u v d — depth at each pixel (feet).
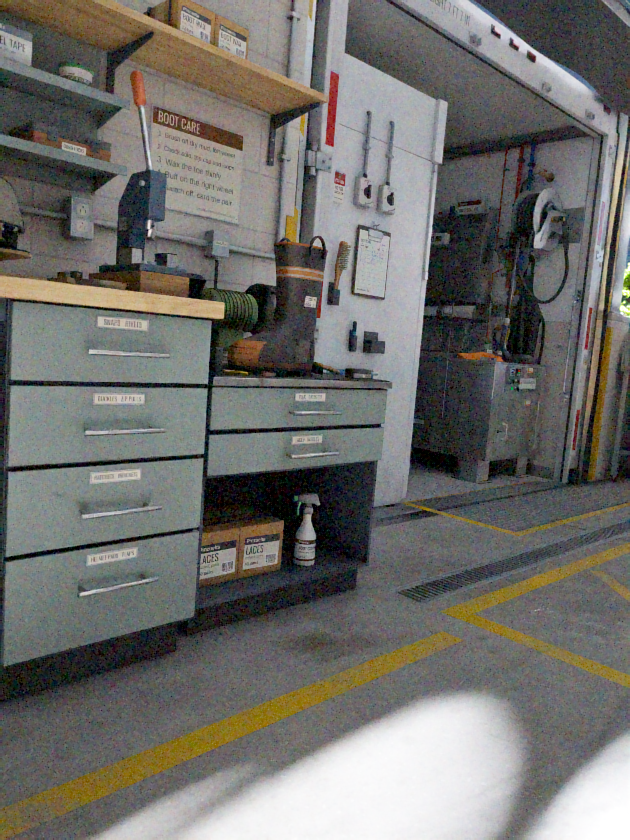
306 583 7.084
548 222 14.678
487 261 16.579
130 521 5.085
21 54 5.738
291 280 6.487
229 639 6.099
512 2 11.293
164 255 5.292
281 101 7.676
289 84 7.191
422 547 9.467
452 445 14.983
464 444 14.759
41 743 4.375
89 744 4.404
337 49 9.000
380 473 11.384
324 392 6.616
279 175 8.374
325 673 5.607
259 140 8.096
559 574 8.731
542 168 15.745
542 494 13.853
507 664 6.036
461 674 5.778
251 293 7.759
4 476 4.452
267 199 8.297
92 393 4.738
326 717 4.945
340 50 9.039
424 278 11.392
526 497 13.401
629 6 14.128
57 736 4.463
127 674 5.337
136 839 3.613
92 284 4.654
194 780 4.129
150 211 5.110
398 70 12.760
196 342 5.273
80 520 4.805
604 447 16.226
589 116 13.794
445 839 3.794
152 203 5.113
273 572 6.967
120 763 4.233
